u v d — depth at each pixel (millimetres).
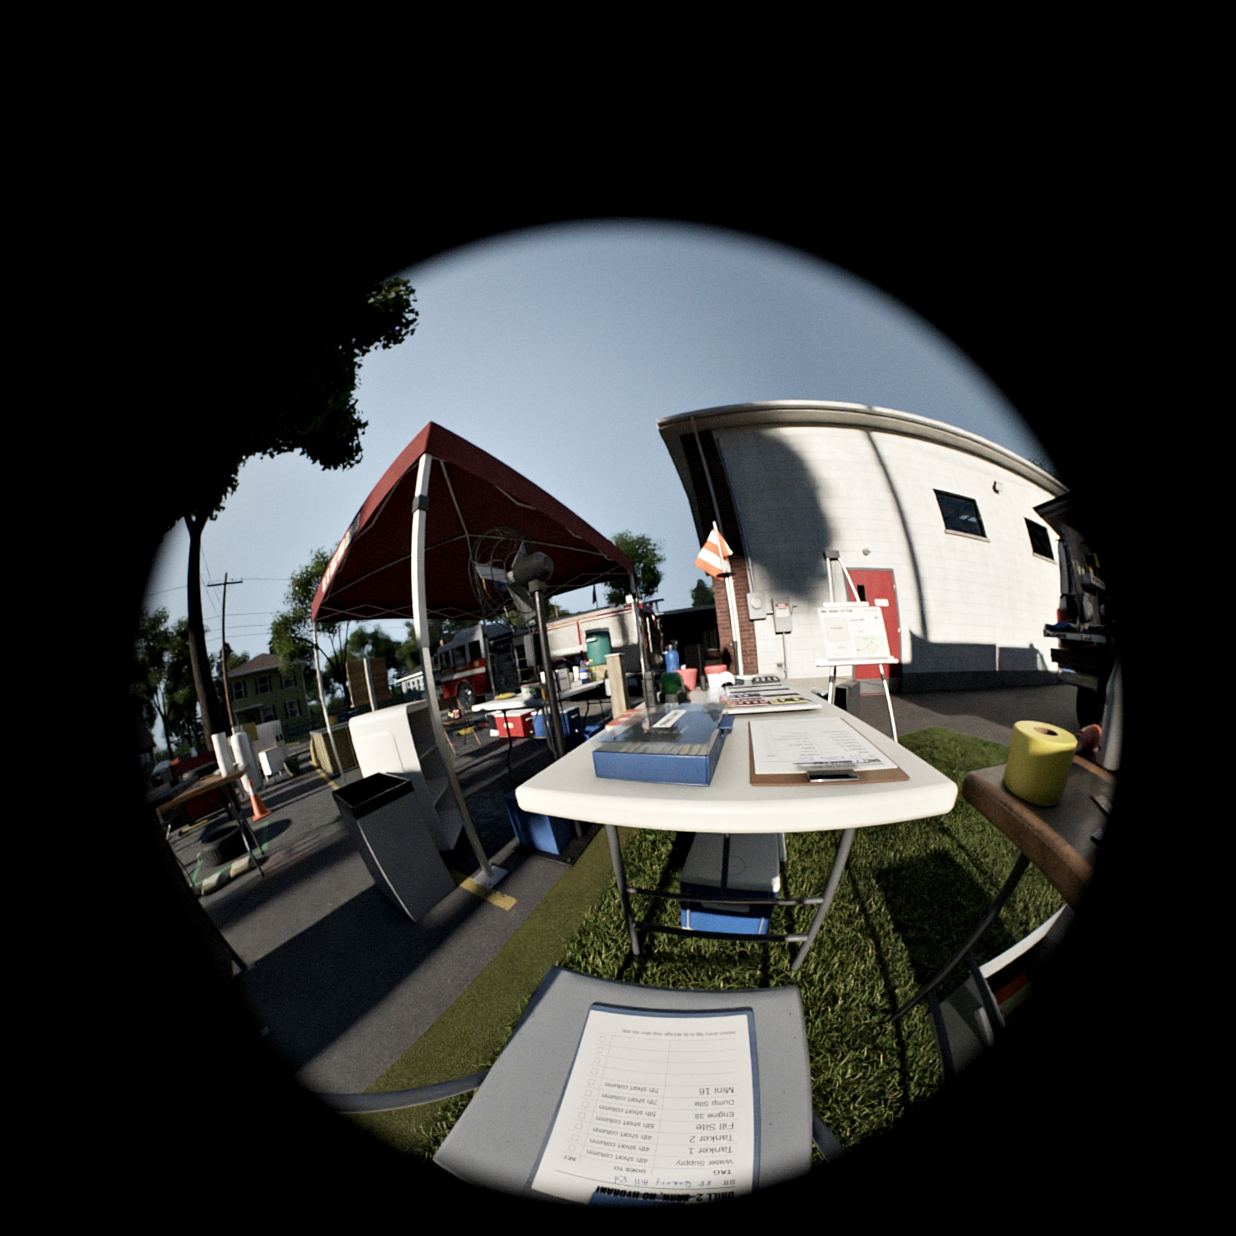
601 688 8932
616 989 274
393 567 2207
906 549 2592
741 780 341
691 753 401
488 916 837
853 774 271
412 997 407
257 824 1069
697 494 3714
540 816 1210
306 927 463
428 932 701
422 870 852
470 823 1023
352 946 503
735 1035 172
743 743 474
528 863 1187
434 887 882
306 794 1952
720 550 1775
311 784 2300
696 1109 83
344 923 594
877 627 1315
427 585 2877
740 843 772
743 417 2797
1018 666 1769
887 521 2602
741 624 4034
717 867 689
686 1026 200
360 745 996
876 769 270
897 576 2805
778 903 457
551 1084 123
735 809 288
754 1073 113
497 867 1145
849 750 340
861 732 407
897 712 2384
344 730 2857
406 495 1139
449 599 3532
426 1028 319
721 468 3431
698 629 14309
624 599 28007
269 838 954
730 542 3763
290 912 482
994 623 1972
